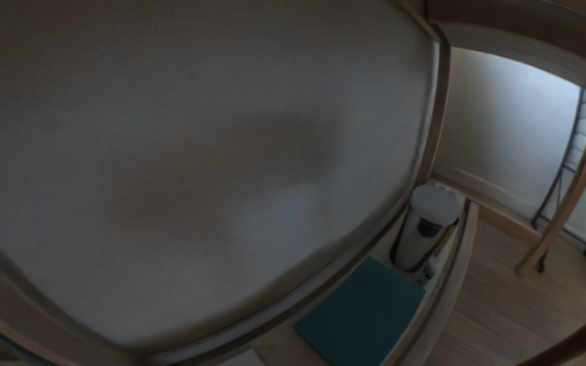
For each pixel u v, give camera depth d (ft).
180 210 0.545
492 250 1.367
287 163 0.767
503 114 1.806
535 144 1.332
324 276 1.493
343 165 1.033
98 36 0.237
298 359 0.594
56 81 0.195
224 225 0.677
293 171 0.804
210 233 0.648
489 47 0.863
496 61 1.627
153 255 0.517
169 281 0.586
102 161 0.346
